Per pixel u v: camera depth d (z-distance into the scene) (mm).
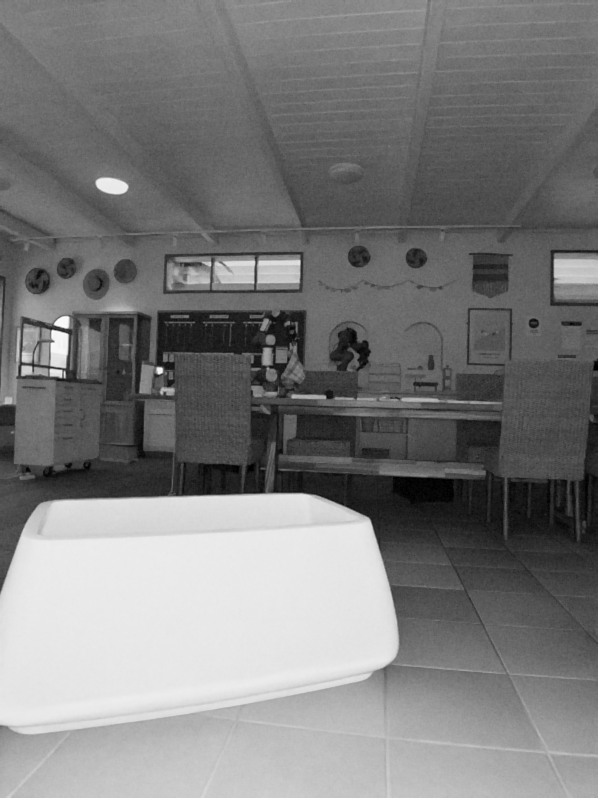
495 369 6142
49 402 4476
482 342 6158
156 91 3603
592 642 1526
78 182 5177
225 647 1109
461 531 2973
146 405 6480
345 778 935
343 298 6440
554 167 4183
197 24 2927
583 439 2760
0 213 5973
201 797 877
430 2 2527
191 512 1571
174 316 6748
